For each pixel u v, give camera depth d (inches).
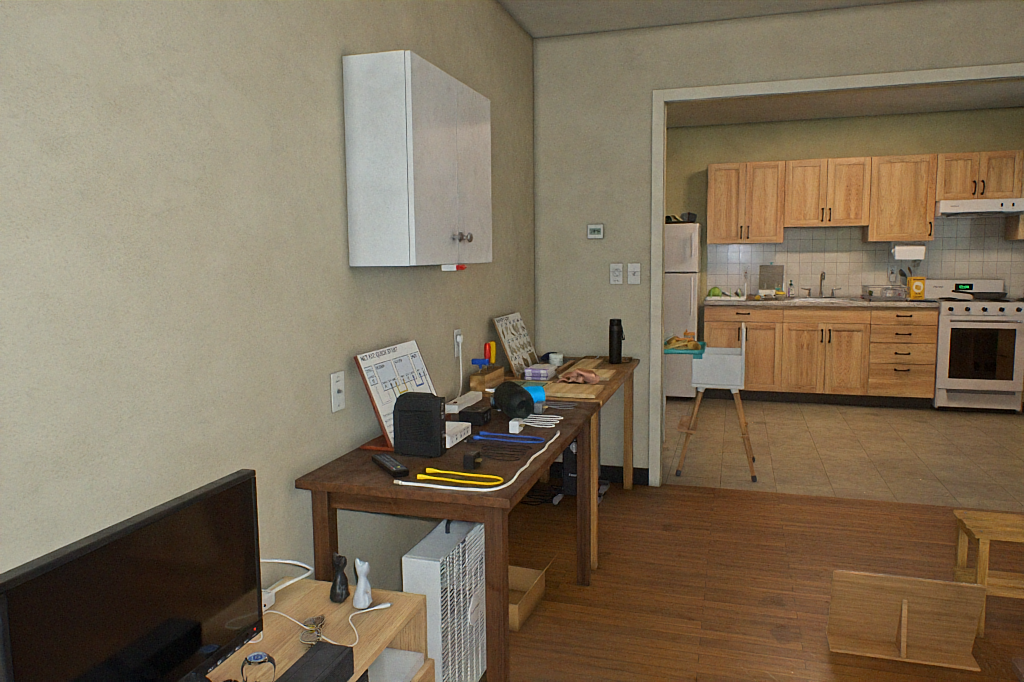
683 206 281.35
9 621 38.88
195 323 63.19
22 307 47.84
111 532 45.32
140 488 57.71
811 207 256.49
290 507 77.40
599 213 163.39
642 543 133.00
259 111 70.99
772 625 103.22
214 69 64.80
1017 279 251.47
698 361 170.50
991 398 234.63
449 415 103.10
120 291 55.42
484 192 108.18
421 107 86.16
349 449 89.05
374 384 89.25
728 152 274.57
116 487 55.46
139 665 47.54
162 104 59.05
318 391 82.13
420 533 109.96
